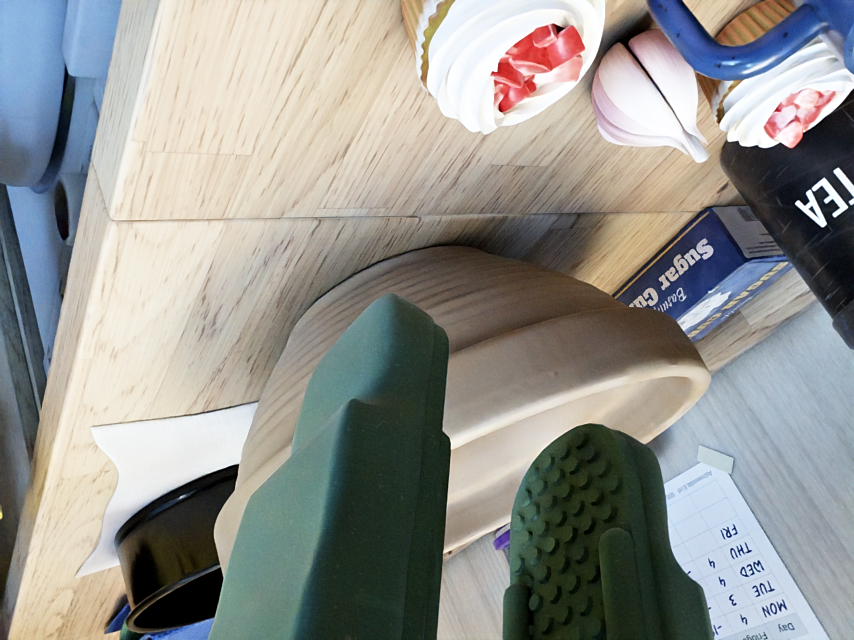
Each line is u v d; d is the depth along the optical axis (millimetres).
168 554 561
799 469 643
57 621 769
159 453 506
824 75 334
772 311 629
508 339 308
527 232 451
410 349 102
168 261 333
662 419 465
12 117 572
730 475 697
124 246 312
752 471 679
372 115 306
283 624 72
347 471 83
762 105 345
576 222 467
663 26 254
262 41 252
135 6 245
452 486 545
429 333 107
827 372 616
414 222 389
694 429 723
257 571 88
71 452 454
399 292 363
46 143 599
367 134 314
